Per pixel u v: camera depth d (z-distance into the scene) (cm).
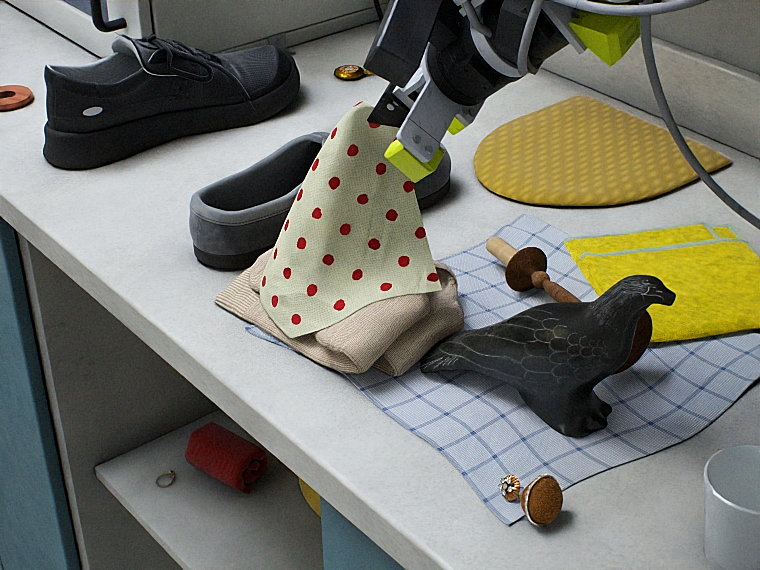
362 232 99.8
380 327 96.7
